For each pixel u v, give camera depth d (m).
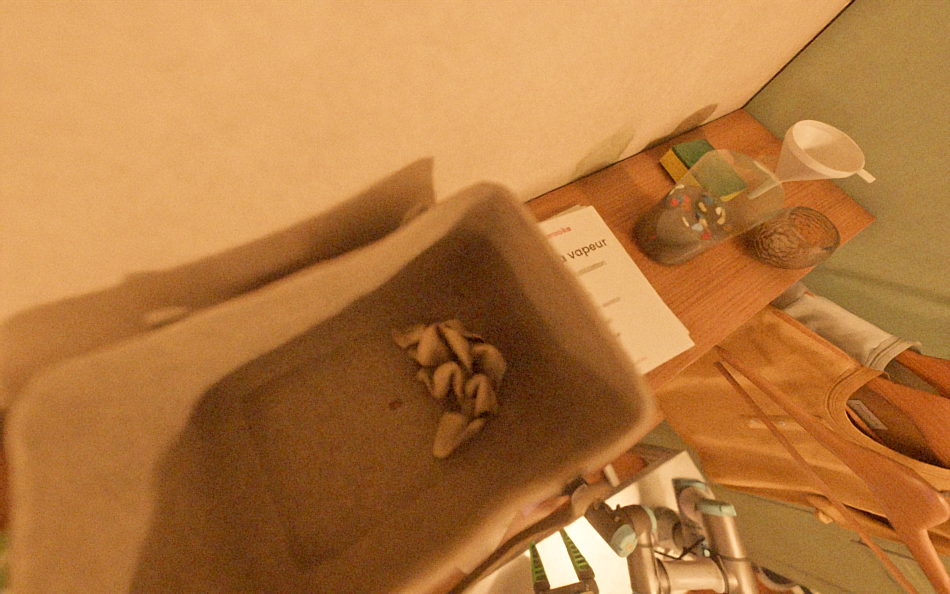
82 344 0.226
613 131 0.379
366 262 0.209
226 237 0.211
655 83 0.334
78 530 0.146
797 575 1.231
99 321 0.216
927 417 0.413
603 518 0.696
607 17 0.221
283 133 0.171
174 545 0.188
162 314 0.169
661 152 0.486
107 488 0.167
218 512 0.224
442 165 0.265
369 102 0.182
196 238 0.200
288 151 0.182
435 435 0.287
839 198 0.489
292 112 0.164
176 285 0.225
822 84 0.469
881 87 0.425
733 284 0.399
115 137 0.135
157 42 0.117
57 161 0.132
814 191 0.489
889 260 0.490
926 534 0.360
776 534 1.236
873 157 0.458
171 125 0.142
